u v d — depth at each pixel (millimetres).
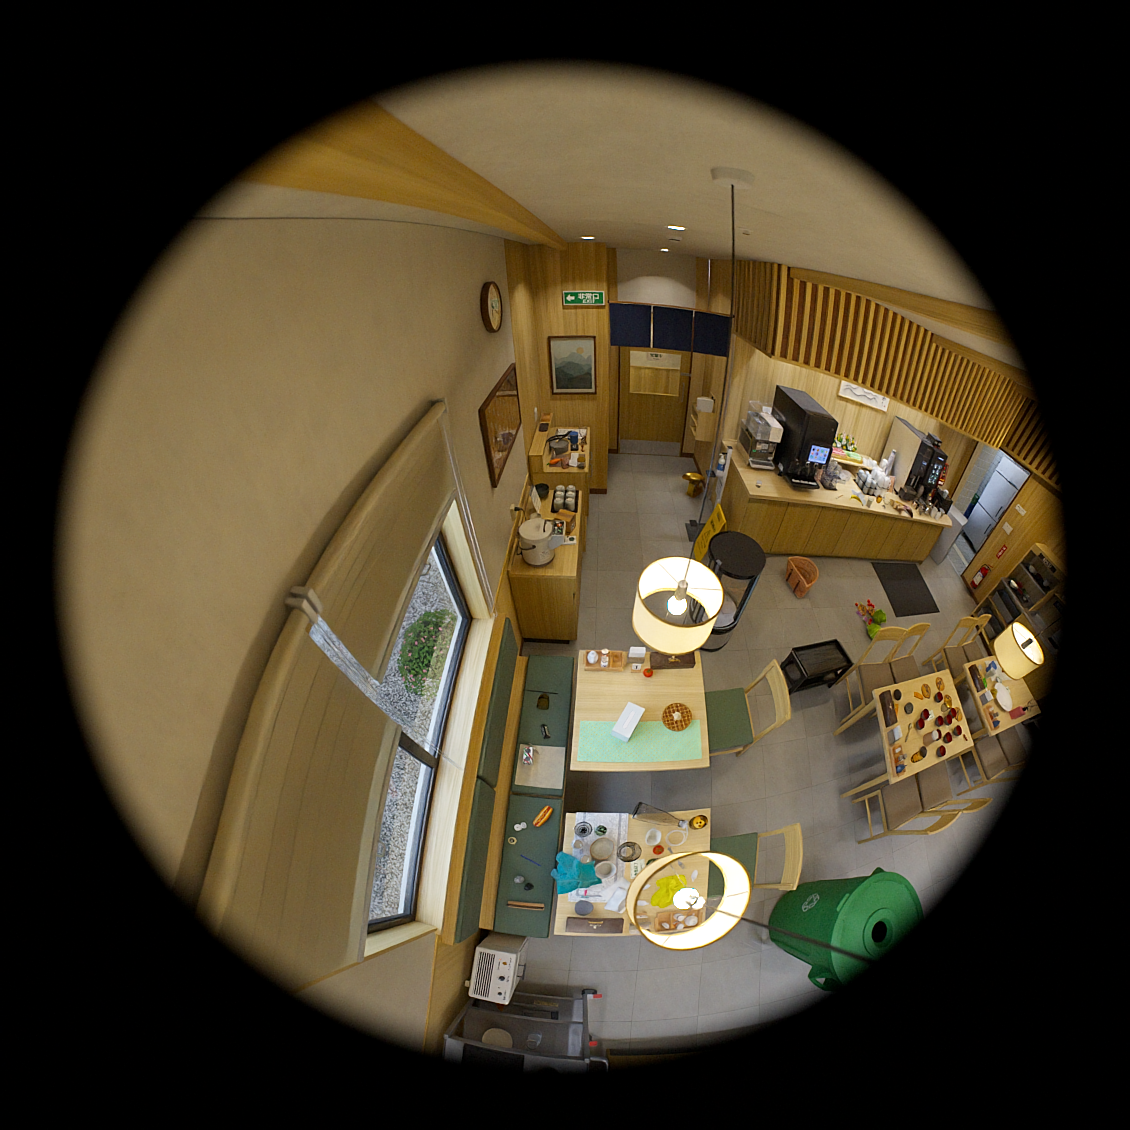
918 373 1712
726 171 311
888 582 3254
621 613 3316
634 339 3146
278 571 563
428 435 1188
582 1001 958
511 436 2431
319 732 623
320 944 338
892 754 1373
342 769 675
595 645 3107
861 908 726
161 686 251
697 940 487
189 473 314
